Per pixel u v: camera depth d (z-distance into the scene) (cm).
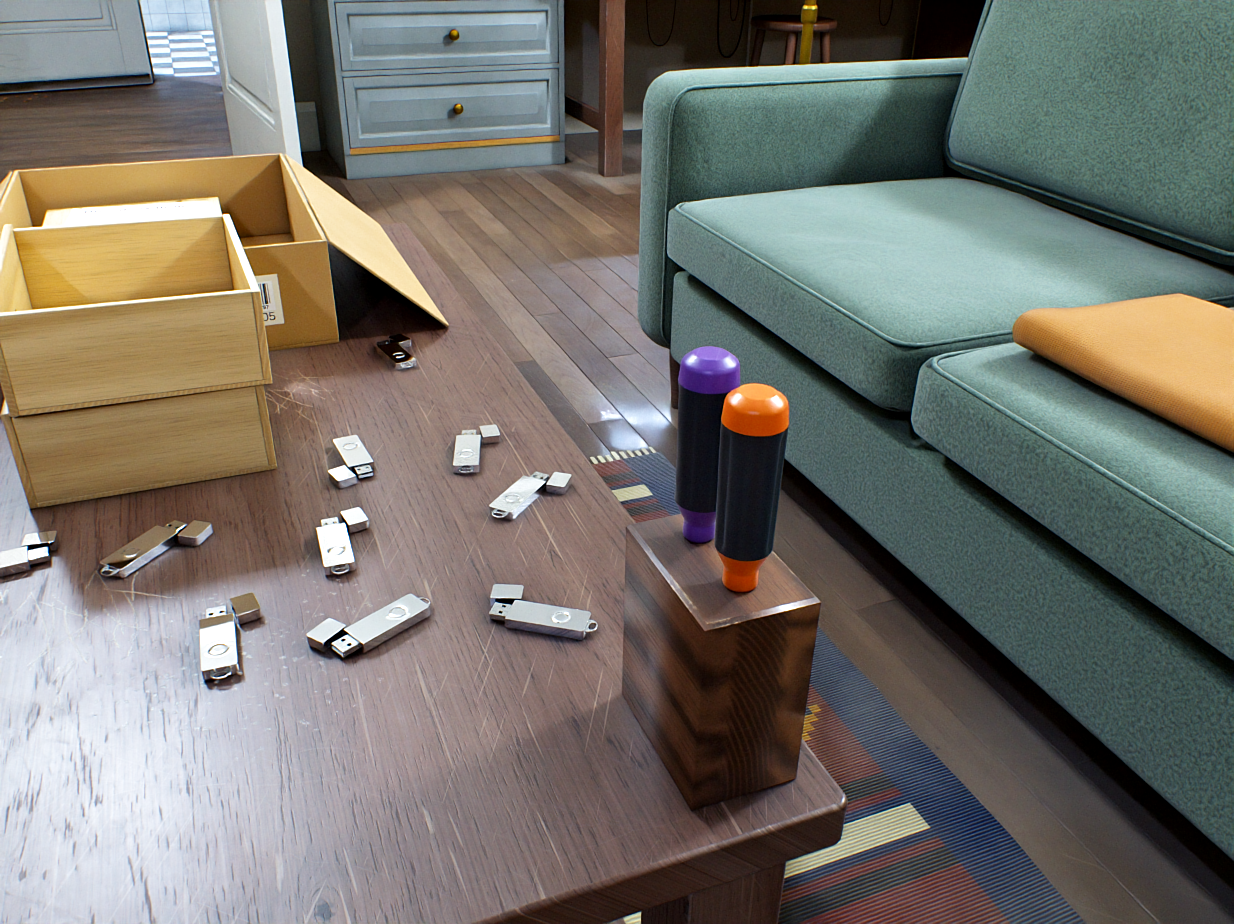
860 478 129.7
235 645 60.3
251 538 71.7
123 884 46.8
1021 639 106.6
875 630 136.0
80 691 57.9
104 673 59.2
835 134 172.0
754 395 43.1
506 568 69.1
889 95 173.0
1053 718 122.0
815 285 130.2
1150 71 139.3
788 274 135.2
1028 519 105.0
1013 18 161.5
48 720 55.8
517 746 54.8
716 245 149.3
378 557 70.0
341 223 112.7
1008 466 99.7
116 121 416.1
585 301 243.2
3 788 51.6
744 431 42.9
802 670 49.2
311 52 362.1
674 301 173.4
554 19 341.1
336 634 62.3
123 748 54.1
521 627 63.2
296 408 89.7
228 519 73.8
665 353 216.6
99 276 87.8
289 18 354.6
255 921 45.2
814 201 159.0
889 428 123.3
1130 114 142.8
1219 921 98.0
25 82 459.5
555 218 304.3
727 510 45.3
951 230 146.2
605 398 197.0
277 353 100.1
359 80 327.1
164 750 54.1
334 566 67.7
